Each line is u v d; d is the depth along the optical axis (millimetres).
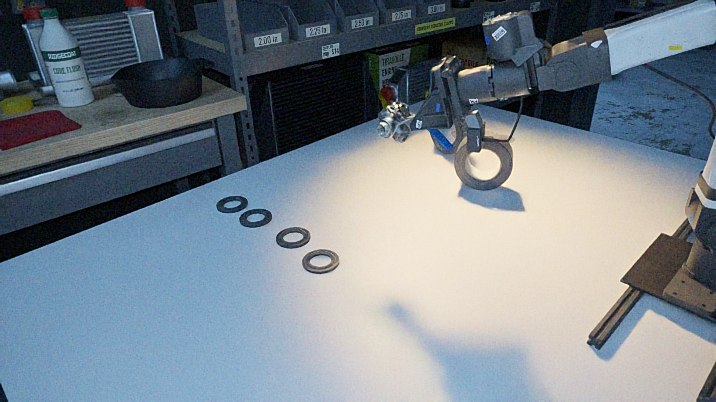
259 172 1288
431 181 1214
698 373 691
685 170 1221
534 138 1423
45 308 853
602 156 1305
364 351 746
